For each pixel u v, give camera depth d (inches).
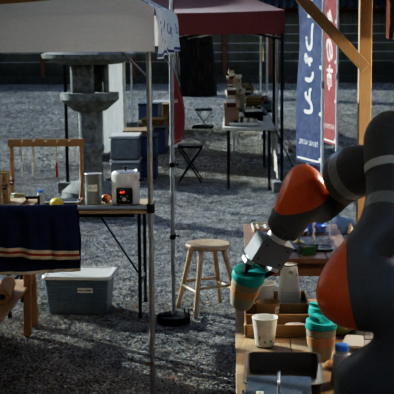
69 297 281.60
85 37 192.36
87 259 350.52
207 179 537.39
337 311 96.11
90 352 250.59
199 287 278.58
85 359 244.38
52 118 915.43
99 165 432.70
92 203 282.71
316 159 337.73
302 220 117.00
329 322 127.12
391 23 144.73
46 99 1167.69
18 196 277.43
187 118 913.13
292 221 117.03
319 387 112.43
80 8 191.75
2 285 249.45
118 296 301.89
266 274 121.83
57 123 863.48
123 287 311.71
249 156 628.08
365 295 94.58
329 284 96.71
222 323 273.09
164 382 229.65
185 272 286.58
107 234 394.37
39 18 192.22
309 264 201.24
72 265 200.51
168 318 270.44
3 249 198.63
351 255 97.29
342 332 136.38
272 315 133.90
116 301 296.03
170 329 268.79
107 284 280.74
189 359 243.28
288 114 933.65
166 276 326.22
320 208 116.53
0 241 198.53
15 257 200.67
